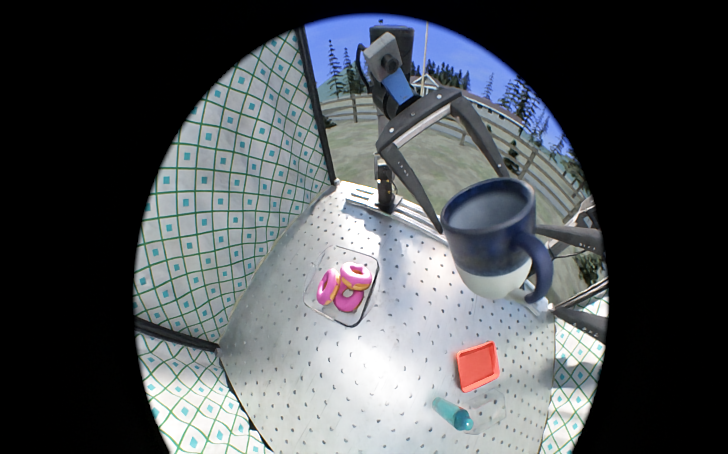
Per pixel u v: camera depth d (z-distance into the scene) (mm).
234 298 467
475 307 405
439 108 90
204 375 267
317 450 290
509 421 258
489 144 74
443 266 465
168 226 128
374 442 298
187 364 218
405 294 438
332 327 416
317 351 393
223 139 173
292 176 476
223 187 255
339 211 599
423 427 302
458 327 389
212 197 237
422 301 426
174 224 144
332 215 593
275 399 342
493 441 247
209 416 192
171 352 174
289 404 338
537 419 226
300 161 484
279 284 485
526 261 65
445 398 323
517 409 264
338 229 556
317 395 349
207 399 220
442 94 78
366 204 565
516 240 54
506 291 87
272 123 272
